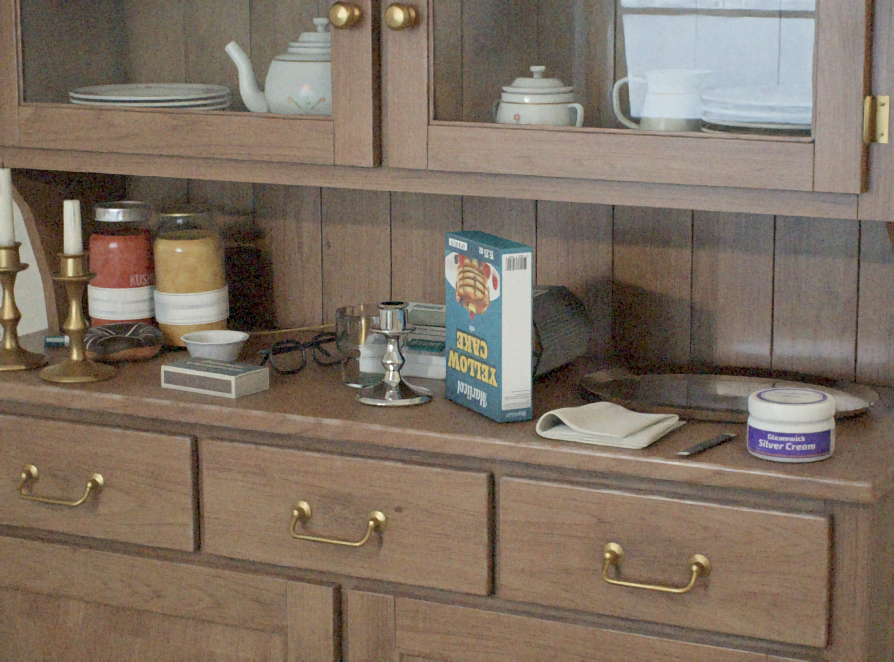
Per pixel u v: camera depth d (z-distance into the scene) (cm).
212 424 250.0
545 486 233.9
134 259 281.7
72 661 267.3
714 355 266.7
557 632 236.1
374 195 284.3
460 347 247.5
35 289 313.6
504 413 239.9
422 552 242.2
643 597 230.9
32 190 283.7
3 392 262.8
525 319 238.9
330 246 288.6
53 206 287.9
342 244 287.7
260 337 288.5
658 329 269.5
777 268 261.2
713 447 229.4
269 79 265.0
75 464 262.0
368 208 285.0
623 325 271.5
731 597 226.3
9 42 268.5
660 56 263.3
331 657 249.9
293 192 289.7
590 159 236.3
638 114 265.8
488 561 239.1
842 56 221.8
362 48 246.5
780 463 222.8
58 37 285.9
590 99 268.3
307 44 263.2
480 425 239.5
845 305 258.2
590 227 271.3
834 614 223.3
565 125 251.0
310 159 252.1
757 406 223.7
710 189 232.7
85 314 296.2
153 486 257.3
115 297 281.9
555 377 263.4
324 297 290.4
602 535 231.8
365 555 245.7
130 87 287.6
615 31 265.6
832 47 222.1
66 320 263.7
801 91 249.6
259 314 295.4
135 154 265.2
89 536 263.0
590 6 266.2
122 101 272.5
